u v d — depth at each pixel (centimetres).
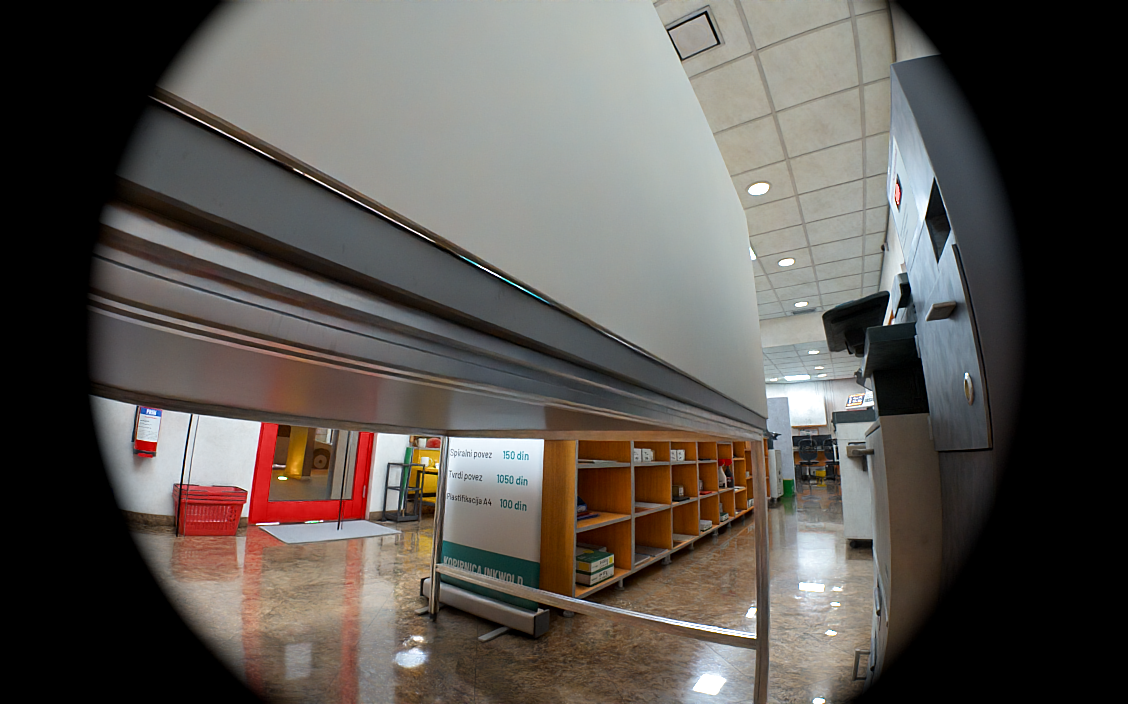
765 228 432.6
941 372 38.2
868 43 212.7
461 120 20.4
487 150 21.9
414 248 17.8
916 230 41.4
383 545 259.6
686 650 128.9
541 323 25.2
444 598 163.1
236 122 11.4
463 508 174.3
